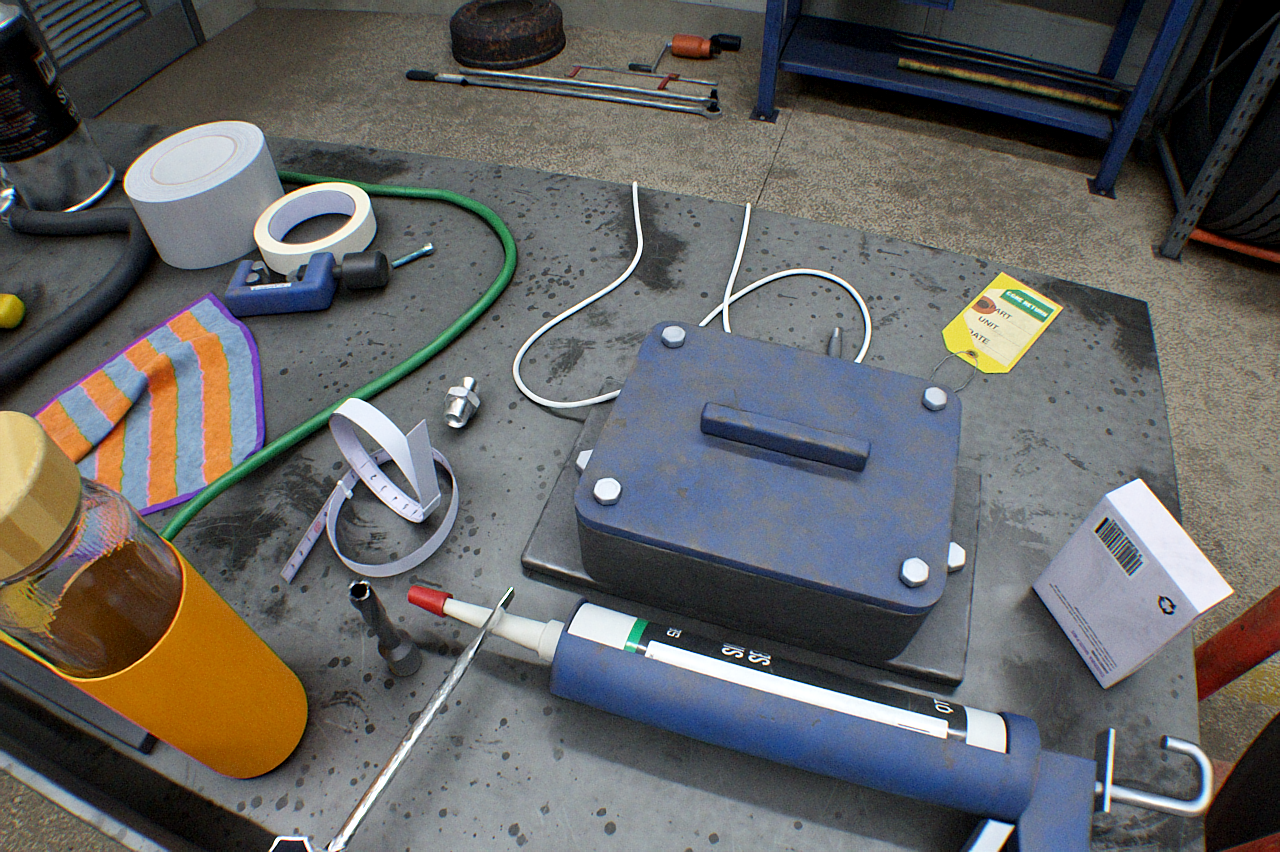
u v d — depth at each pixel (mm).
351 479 488
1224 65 1829
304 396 544
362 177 723
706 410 408
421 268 631
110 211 670
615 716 400
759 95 2441
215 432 522
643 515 387
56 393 552
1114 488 485
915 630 379
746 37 2842
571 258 634
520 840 360
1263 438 1639
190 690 295
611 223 664
